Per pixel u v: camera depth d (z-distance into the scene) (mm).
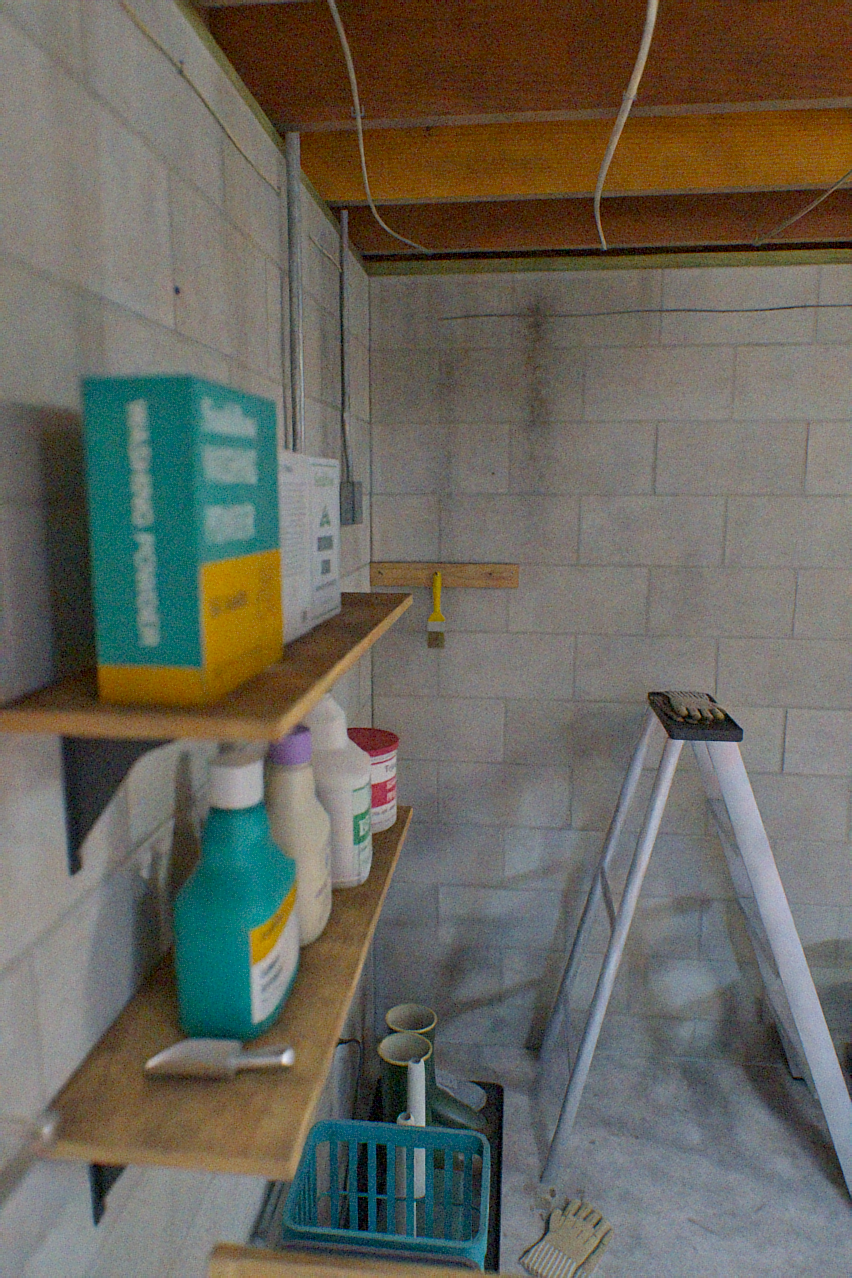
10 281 729
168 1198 1116
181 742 1125
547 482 2446
